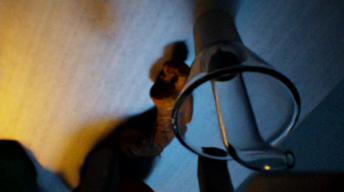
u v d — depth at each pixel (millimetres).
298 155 1705
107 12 198
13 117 240
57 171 276
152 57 218
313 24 210
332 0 201
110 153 186
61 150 262
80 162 271
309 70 230
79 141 257
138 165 276
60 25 201
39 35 204
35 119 242
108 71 222
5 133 249
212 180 170
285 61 225
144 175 284
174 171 283
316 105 249
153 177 286
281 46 218
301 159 1725
